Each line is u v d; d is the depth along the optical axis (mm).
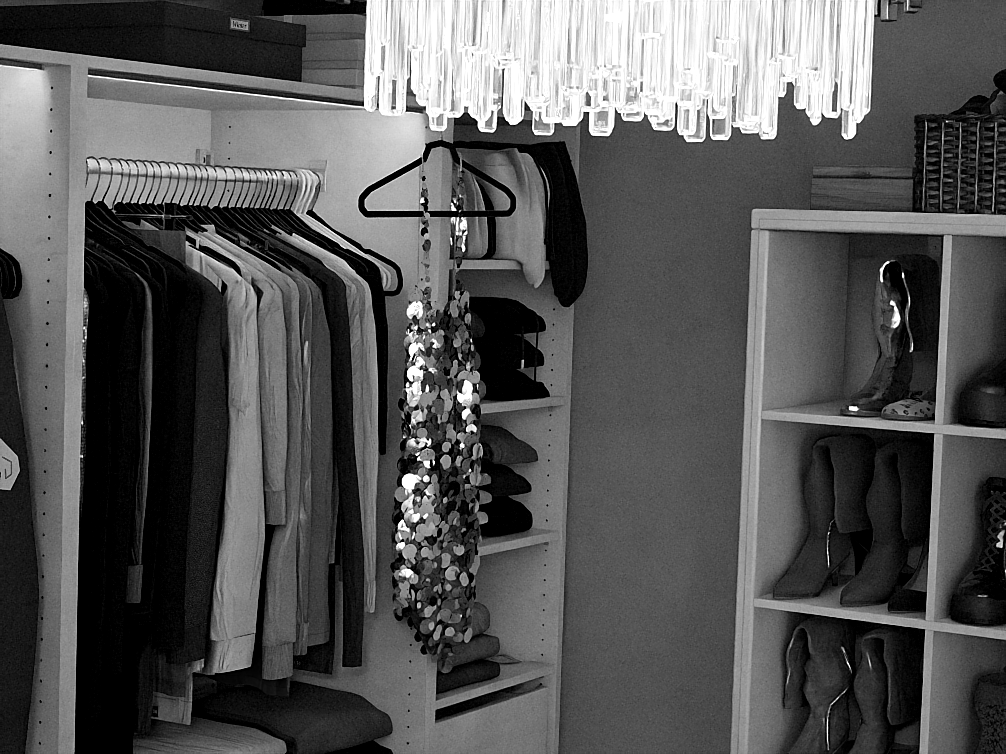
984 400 3697
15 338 3208
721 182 4391
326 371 3767
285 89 3563
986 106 3728
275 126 4186
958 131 3715
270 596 3688
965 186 3720
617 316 4534
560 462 4452
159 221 3692
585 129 4557
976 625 3727
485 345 4267
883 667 3979
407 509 3935
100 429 3269
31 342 3190
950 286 3715
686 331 4448
